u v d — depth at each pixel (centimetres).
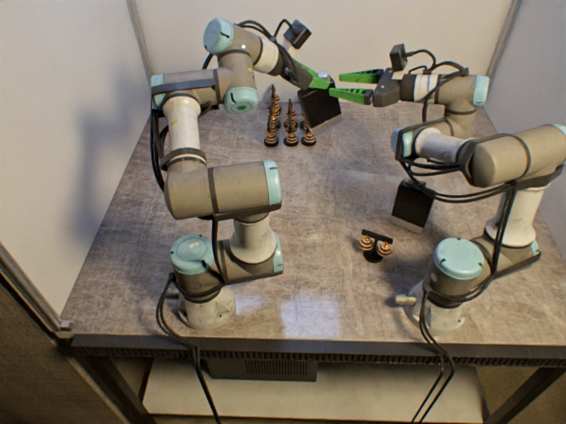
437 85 85.6
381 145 136.7
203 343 90.7
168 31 138.1
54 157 92.7
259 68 82.4
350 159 132.1
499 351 88.2
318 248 107.8
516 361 88.6
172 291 93.3
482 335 90.4
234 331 92.2
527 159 67.2
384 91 87.9
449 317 87.1
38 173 87.0
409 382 148.0
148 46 142.0
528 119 121.0
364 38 137.4
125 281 101.9
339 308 95.7
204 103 74.8
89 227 108.7
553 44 109.2
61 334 93.8
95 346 90.7
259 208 65.5
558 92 106.9
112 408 133.3
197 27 136.8
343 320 93.6
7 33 77.0
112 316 95.3
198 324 90.8
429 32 135.2
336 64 144.3
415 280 100.5
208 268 81.5
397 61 85.9
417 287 92.0
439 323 88.1
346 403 143.5
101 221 115.4
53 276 92.8
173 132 68.8
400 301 91.1
